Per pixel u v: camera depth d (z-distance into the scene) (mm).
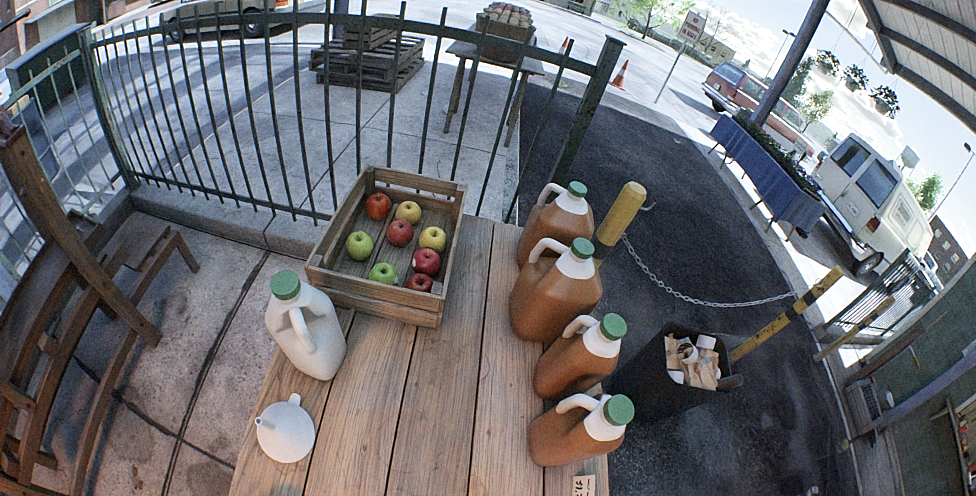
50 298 349
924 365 1278
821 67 3013
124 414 648
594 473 516
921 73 1966
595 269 616
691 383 1051
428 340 641
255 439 399
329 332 463
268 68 887
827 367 1942
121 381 727
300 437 416
